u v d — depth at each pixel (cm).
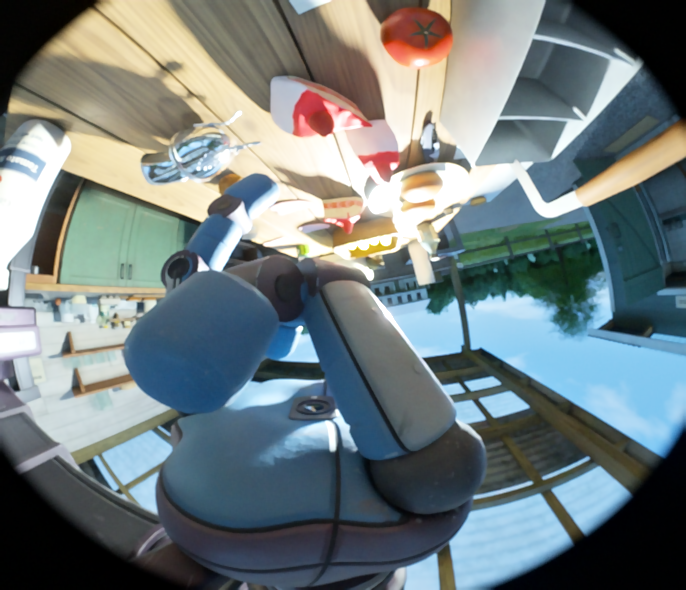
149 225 100.0
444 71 9.9
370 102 15.5
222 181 23.1
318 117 11.9
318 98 10.7
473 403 124.0
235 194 6.4
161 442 77.1
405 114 17.5
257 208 7.2
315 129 12.7
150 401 93.2
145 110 8.5
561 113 6.2
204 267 5.4
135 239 88.1
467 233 402.9
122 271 76.9
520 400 99.3
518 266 3159.1
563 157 87.7
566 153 80.5
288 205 38.8
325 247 81.9
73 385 40.9
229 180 23.2
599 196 5.8
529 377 113.7
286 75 10.6
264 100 13.3
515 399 104.7
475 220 300.6
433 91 13.1
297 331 7.5
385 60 9.5
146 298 100.3
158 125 11.2
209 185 25.8
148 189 20.5
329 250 88.5
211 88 9.7
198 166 14.2
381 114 17.6
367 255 81.0
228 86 10.2
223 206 6.2
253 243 247.4
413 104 15.6
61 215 51.5
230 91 10.9
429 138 21.3
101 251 63.7
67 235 42.0
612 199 65.0
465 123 13.3
